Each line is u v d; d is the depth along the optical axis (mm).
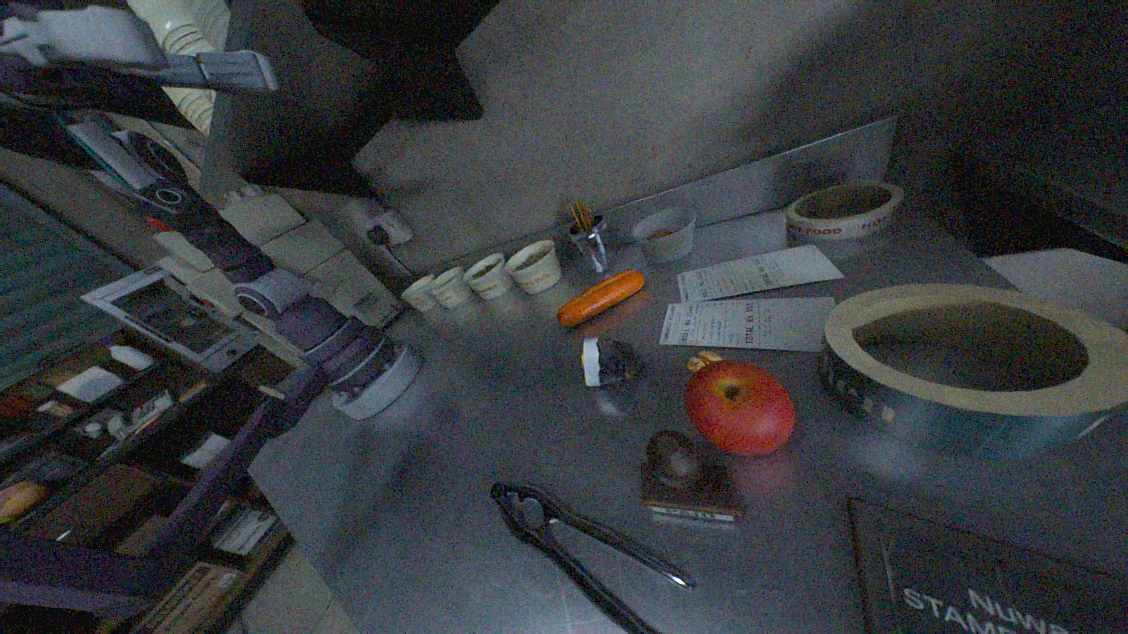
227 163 451
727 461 205
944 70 282
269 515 1517
